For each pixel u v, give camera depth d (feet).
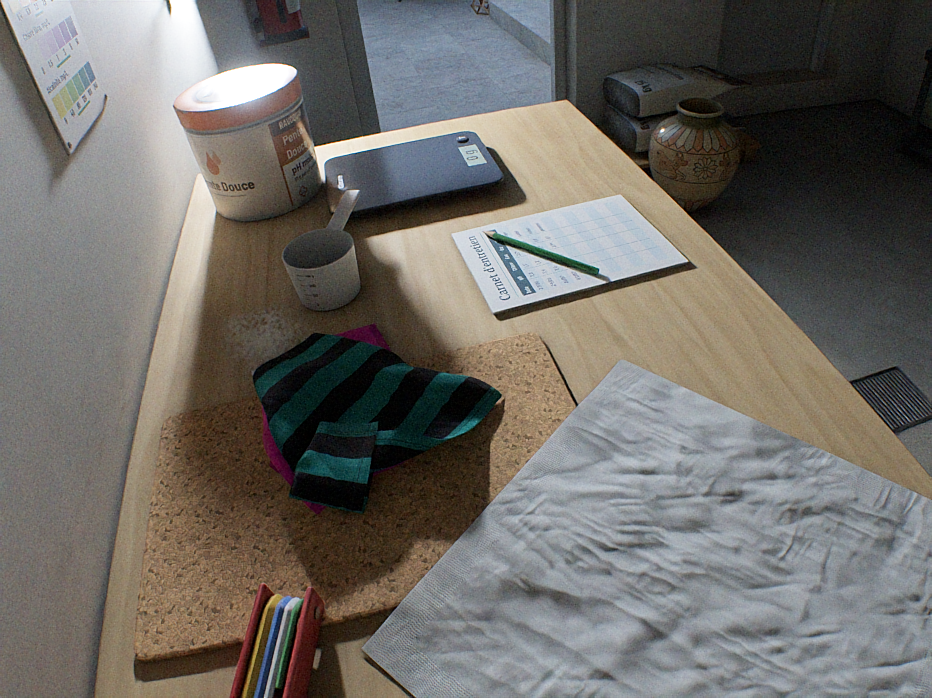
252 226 2.416
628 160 2.517
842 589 1.105
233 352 1.843
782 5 9.004
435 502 1.365
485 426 1.515
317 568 1.267
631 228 2.105
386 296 1.973
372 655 1.124
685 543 1.229
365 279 2.055
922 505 1.209
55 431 1.262
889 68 9.453
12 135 1.292
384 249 2.181
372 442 1.421
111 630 1.196
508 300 1.874
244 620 1.188
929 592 1.064
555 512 1.310
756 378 1.553
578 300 1.862
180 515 1.395
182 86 2.955
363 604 1.197
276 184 2.358
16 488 1.070
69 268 1.483
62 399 1.323
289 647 1.059
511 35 14.170
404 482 1.414
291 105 2.273
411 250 2.158
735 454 1.381
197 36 3.490
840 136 8.881
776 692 0.984
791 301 6.108
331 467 1.372
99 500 1.380
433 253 2.130
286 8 6.235
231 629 1.175
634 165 2.480
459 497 1.369
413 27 15.662
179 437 1.584
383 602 1.197
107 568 1.330
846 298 6.055
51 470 1.209
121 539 1.370
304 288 1.883
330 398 1.526
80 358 1.451
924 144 7.946
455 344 1.770
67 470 1.272
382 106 11.312
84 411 1.413
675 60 8.745
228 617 1.195
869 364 5.341
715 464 1.369
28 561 1.045
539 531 1.280
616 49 8.444
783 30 9.313
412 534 1.309
